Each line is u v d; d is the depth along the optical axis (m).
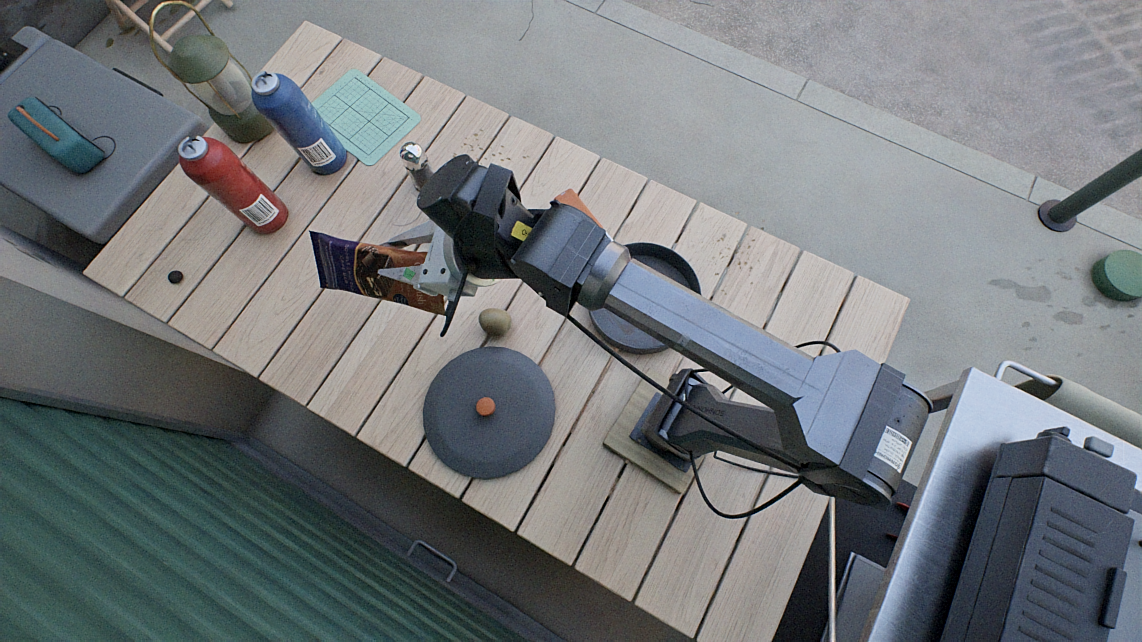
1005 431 0.700
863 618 1.062
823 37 1.894
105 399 1.084
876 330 0.847
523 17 1.941
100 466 0.852
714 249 0.892
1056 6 1.918
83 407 1.016
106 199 1.261
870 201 1.702
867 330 0.847
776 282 0.873
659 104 1.822
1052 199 1.690
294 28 1.942
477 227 0.420
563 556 0.758
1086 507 0.577
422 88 0.997
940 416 1.502
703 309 0.400
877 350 0.838
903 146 1.756
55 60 1.384
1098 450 0.630
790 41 1.891
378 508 1.453
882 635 0.634
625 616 1.367
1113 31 1.882
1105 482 0.588
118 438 1.010
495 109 0.981
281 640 0.689
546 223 0.410
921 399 0.393
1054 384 0.743
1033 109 1.793
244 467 1.293
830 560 0.862
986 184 1.713
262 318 0.869
